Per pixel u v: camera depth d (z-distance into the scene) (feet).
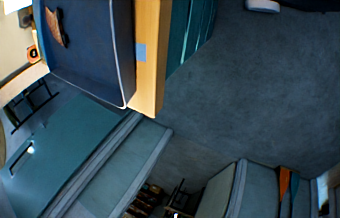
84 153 3.438
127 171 3.664
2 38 0.470
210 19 1.420
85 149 3.548
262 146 3.352
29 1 0.418
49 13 0.466
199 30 1.094
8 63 0.694
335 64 0.843
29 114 4.592
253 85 2.514
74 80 0.663
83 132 4.010
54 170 2.733
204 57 2.749
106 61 0.522
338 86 0.951
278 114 2.497
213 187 5.178
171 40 0.586
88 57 0.568
